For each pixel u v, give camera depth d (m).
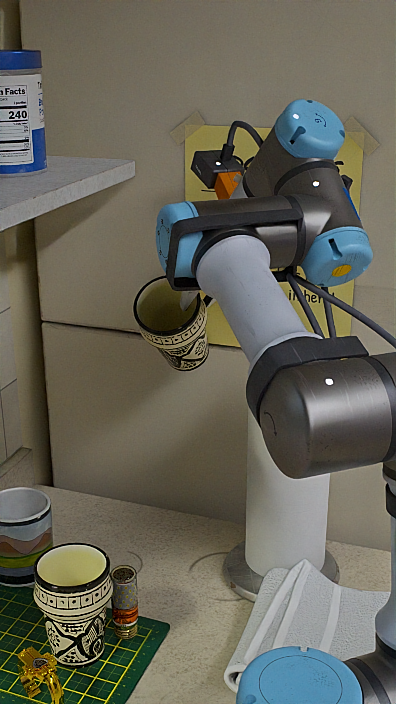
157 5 0.951
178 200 1.028
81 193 0.864
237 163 0.881
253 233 0.667
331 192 0.715
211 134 0.982
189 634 0.926
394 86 0.898
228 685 0.838
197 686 0.852
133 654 0.893
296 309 1.025
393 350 1.005
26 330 1.189
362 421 0.528
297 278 0.728
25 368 1.200
